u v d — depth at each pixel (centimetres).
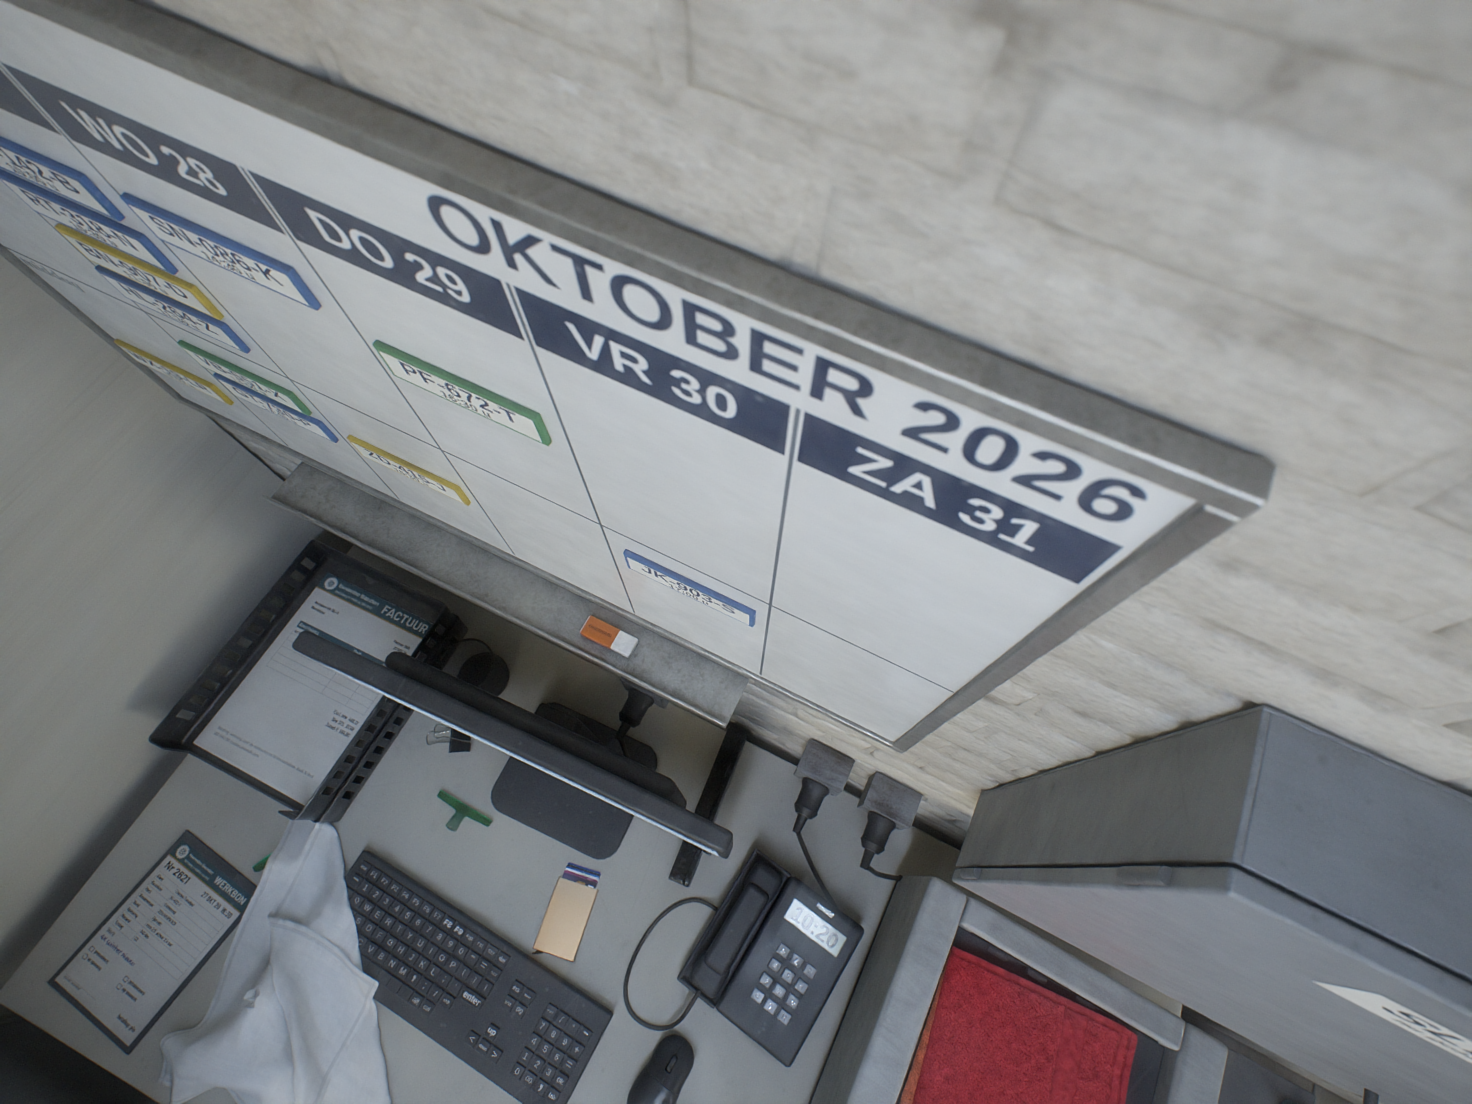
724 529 52.5
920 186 24.7
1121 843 50.9
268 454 111.6
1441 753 38.9
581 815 121.1
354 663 88.0
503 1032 109.6
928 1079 91.8
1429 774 41.1
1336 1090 168.6
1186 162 20.4
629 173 29.8
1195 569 35.0
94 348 90.2
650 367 38.4
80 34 36.3
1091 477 30.3
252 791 122.3
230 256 49.3
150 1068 108.2
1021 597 41.4
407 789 123.1
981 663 52.0
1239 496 26.9
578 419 47.8
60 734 108.0
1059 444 28.7
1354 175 19.0
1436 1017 39.8
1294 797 40.3
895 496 38.3
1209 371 25.5
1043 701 57.9
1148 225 22.3
